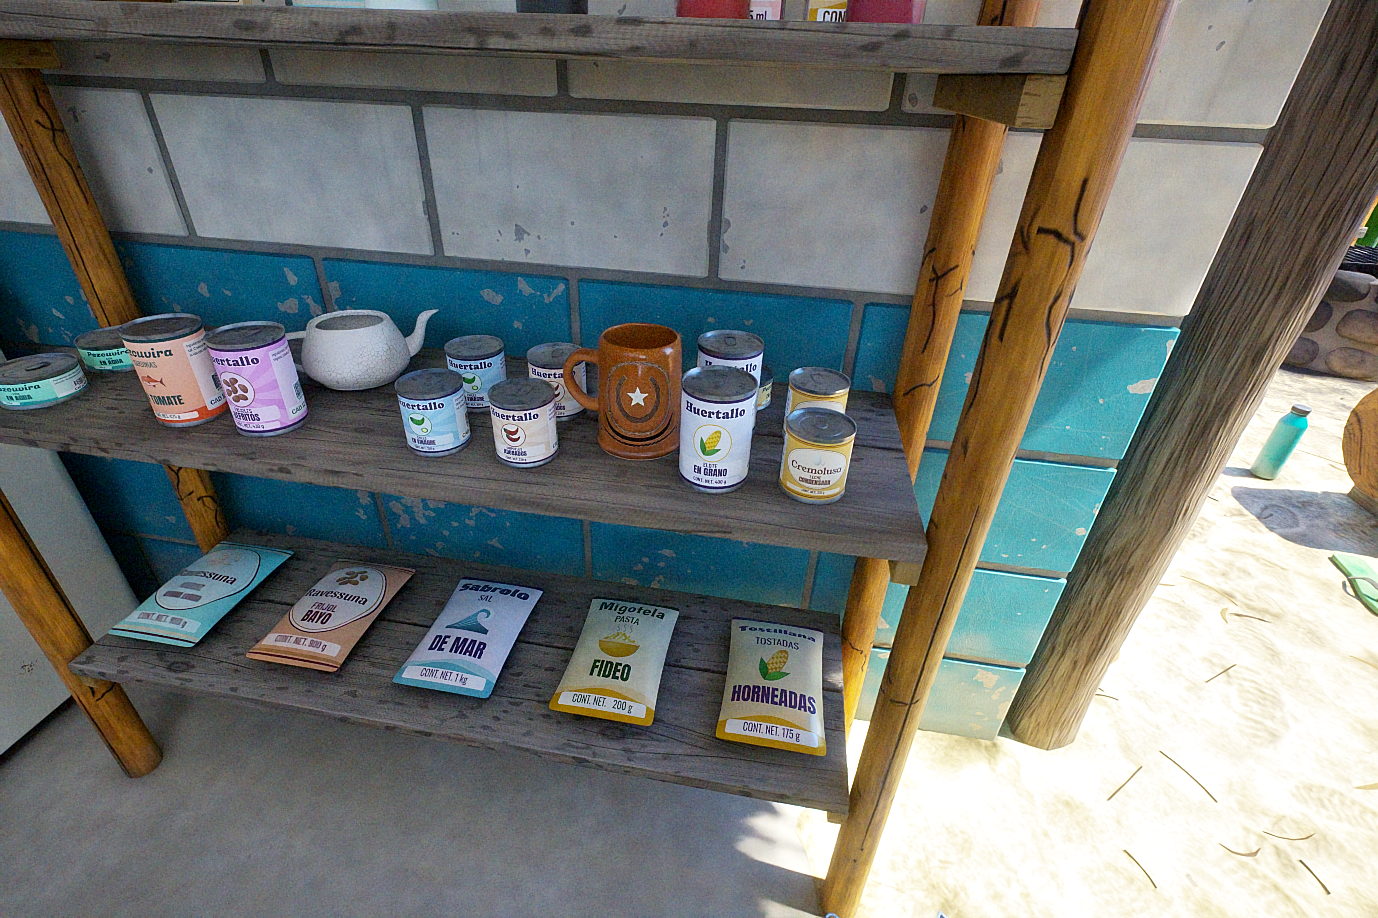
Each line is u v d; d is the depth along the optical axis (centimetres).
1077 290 80.7
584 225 87.0
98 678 96.6
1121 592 103.9
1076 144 42.1
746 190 81.2
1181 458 91.7
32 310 110.1
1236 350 83.3
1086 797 115.4
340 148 87.1
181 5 46.9
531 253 90.2
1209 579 168.0
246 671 96.2
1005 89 45.1
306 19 45.9
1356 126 69.4
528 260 90.8
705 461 64.2
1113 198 75.0
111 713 104.9
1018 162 74.7
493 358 77.3
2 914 94.1
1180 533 96.7
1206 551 178.4
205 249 98.6
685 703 93.9
